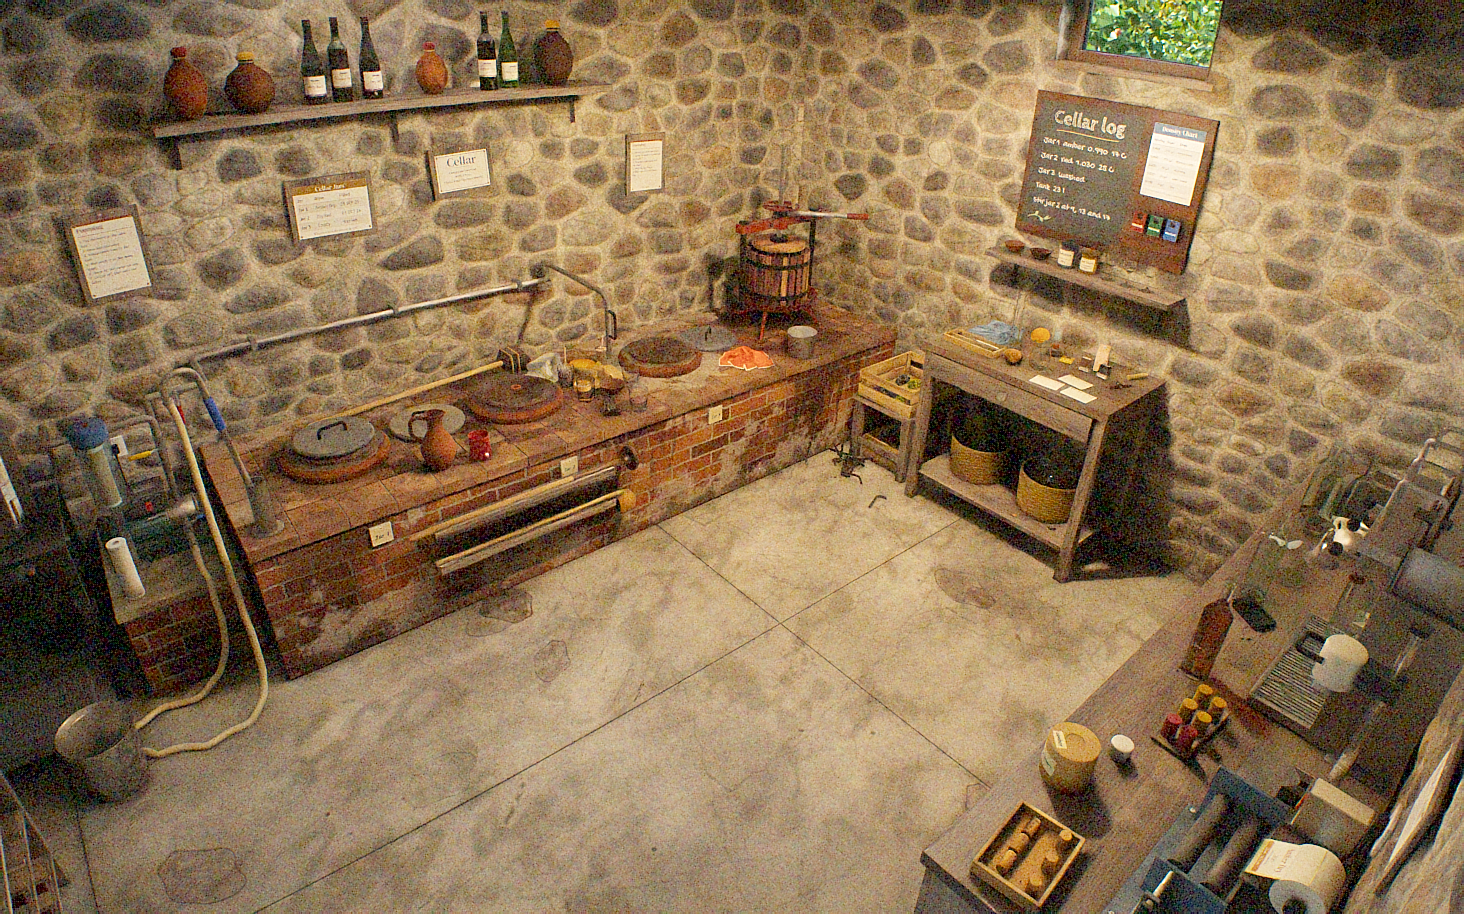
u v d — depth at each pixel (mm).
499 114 3681
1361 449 3091
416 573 3252
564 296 4272
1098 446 3423
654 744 2896
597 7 3763
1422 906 832
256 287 3278
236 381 3356
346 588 3069
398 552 3162
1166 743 1868
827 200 4896
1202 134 3201
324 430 3292
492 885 2395
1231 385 3437
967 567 3847
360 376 3722
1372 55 2689
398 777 2712
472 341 4028
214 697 2949
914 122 4288
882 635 3426
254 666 3104
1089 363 3663
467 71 3503
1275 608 2322
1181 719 1864
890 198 4544
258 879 2337
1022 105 3794
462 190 3676
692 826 2614
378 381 3786
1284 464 3347
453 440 3251
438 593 3358
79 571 3187
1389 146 2738
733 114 4531
